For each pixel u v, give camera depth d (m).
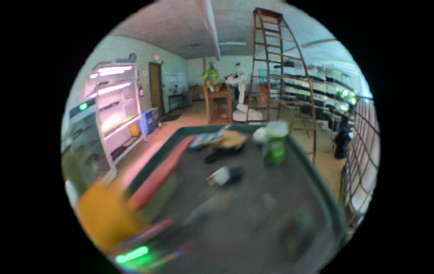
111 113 2.033
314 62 5.022
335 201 0.177
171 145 0.556
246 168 0.392
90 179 0.061
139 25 1.330
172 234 0.081
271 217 0.084
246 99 7.648
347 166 1.050
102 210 0.056
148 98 3.622
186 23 2.118
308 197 0.256
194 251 0.050
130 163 1.972
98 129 1.215
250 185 0.327
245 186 0.325
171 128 3.468
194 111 5.185
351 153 1.027
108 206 0.063
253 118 2.708
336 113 2.159
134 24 1.147
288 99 4.640
